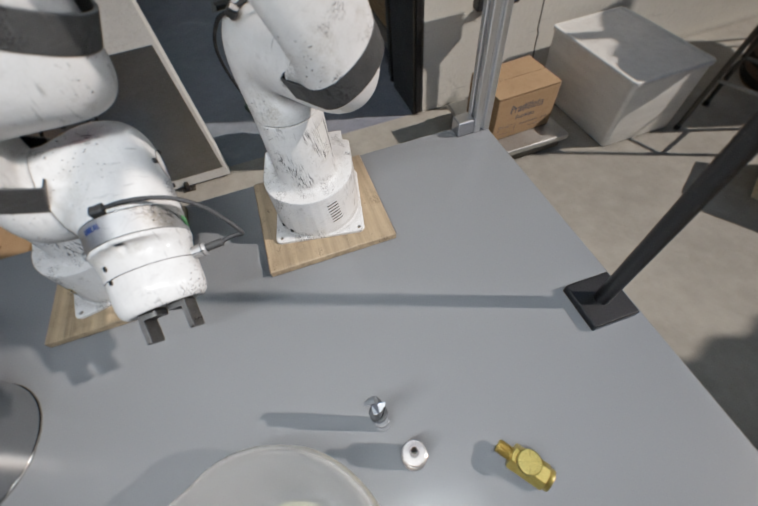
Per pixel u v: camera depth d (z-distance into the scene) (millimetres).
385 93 2112
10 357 474
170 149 1622
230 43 332
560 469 354
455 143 631
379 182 594
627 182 1580
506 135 1671
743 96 1826
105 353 465
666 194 1525
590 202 1536
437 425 385
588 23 1729
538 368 408
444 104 1998
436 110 1981
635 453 356
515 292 463
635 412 376
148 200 283
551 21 1812
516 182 568
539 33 1843
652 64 1503
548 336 428
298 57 251
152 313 293
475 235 518
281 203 472
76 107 235
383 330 450
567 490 344
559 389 394
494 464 361
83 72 227
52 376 454
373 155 632
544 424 377
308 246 518
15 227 266
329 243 518
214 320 478
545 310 446
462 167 596
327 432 390
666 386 387
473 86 591
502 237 512
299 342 451
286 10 219
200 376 437
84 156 271
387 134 1903
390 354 432
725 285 1279
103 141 276
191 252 301
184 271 291
